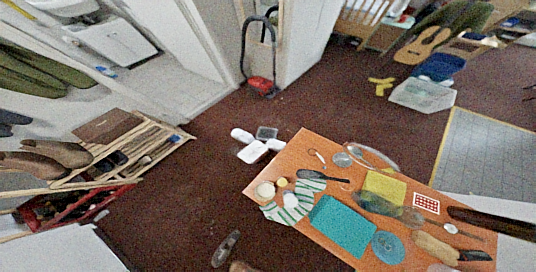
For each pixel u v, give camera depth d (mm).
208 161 1302
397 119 1566
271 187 467
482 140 1442
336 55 2172
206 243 999
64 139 831
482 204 861
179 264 942
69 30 1431
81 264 805
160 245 991
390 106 1661
